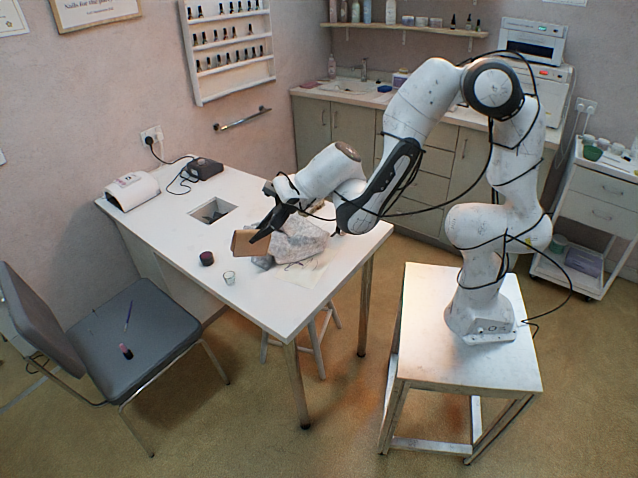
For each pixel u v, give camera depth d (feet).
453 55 6.245
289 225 3.809
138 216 4.164
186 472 3.788
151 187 4.437
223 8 5.118
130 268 5.498
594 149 4.760
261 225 2.992
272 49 6.149
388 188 2.336
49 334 2.594
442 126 5.604
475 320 2.812
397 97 2.212
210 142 6.030
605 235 6.025
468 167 5.694
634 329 5.042
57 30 3.306
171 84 4.969
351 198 2.446
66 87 3.688
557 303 5.762
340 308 6.038
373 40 7.082
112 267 5.194
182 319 4.059
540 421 4.062
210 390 4.798
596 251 6.303
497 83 1.743
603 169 4.422
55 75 3.510
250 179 4.800
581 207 4.932
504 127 2.038
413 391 4.683
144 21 4.186
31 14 3.012
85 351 3.625
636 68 4.350
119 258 5.259
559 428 3.926
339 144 2.453
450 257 6.985
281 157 7.791
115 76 4.190
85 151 4.232
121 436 4.117
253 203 4.271
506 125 2.018
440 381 2.632
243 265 3.342
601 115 5.073
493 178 2.224
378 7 6.585
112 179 4.730
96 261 4.914
